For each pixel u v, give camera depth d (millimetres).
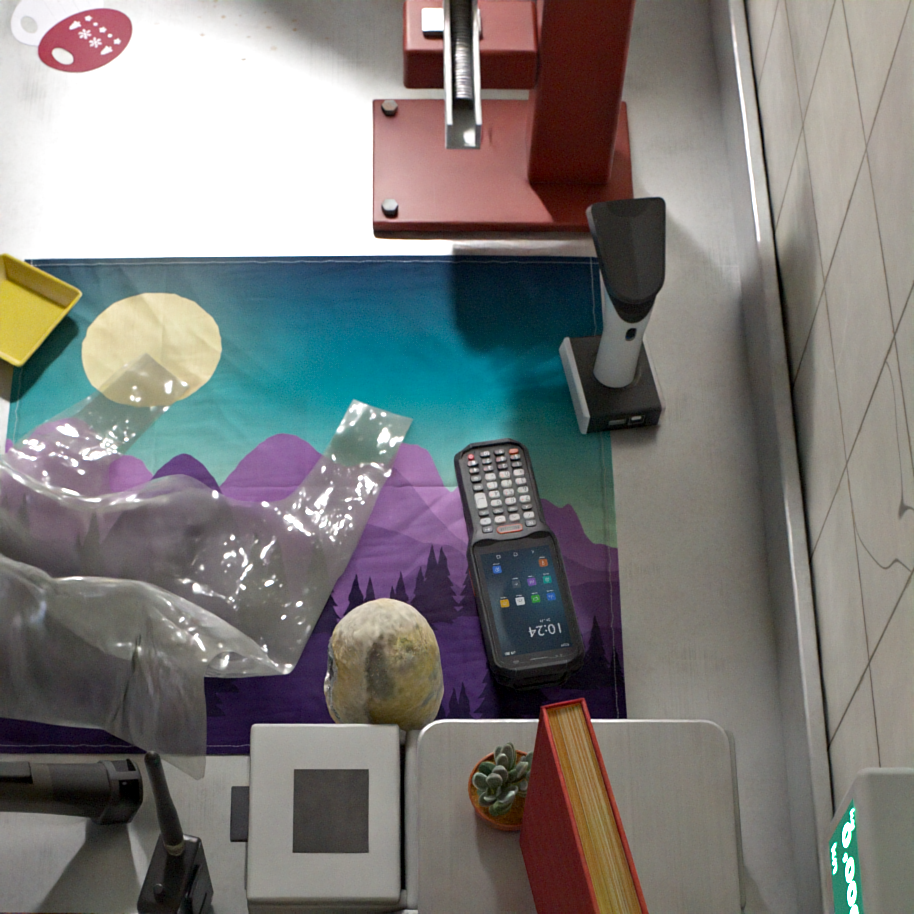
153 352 1630
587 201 1679
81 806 1420
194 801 1480
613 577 1553
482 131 1708
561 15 1498
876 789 1009
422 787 1355
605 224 1474
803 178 1482
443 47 1536
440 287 1656
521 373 1624
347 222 1684
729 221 1688
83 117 1729
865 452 1307
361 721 1415
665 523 1572
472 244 1675
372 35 1766
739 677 1521
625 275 1481
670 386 1622
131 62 1754
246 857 1372
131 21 1773
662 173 1707
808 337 1479
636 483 1586
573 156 1651
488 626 1493
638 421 1598
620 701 1512
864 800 1008
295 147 1715
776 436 1516
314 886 1341
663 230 1480
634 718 1508
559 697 1513
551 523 1570
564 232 1681
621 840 1119
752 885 1457
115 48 1759
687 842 1341
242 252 1671
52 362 1626
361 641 1381
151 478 1584
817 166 1432
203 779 1487
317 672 1519
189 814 1476
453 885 1329
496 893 1327
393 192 1681
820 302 1434
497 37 1541
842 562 1379
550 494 1581
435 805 1350
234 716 1505
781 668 1507
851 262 1334
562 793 1132
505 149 1700
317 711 1507
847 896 1031
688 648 1530
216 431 1601
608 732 1371
